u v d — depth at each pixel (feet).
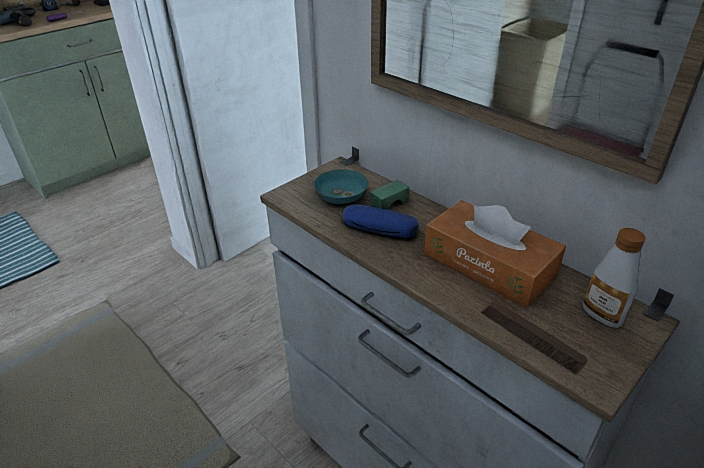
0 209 9.773
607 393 2.549
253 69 7.338
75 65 9.355
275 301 7.761
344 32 3.870
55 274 8.305
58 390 6.546
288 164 8.604
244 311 7.607
